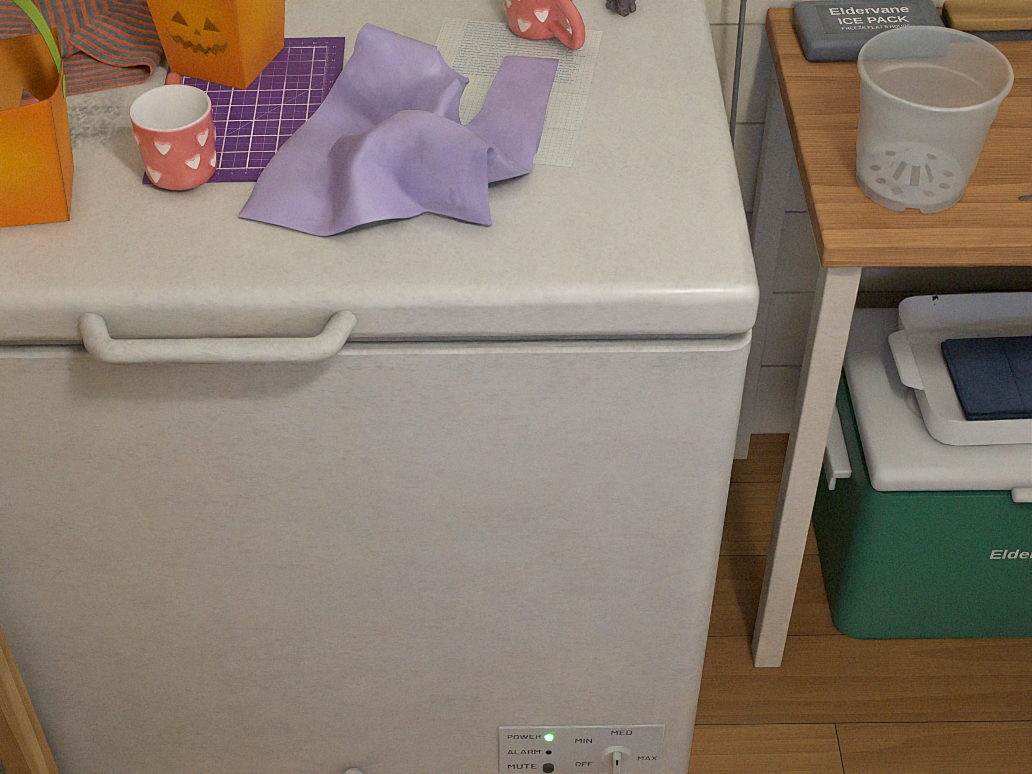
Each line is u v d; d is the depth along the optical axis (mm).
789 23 1819
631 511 1523
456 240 1363
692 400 1413
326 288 1320
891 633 2089
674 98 1518
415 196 1373
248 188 1416
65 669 1699
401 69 1453
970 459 1879
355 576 1589
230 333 1341
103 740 1801
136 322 1330
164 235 1368
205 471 1472
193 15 1471
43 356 1362
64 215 1376
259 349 1293
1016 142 1651
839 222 1555
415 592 1610
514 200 1403
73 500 1499
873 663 2075
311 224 1373
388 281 1324
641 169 1436
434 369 1380
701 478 1489
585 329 1343
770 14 1835
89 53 1562
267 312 1324
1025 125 1673
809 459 1776
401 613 1635
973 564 1985
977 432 1867
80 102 1514
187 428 1430
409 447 1452
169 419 1421
